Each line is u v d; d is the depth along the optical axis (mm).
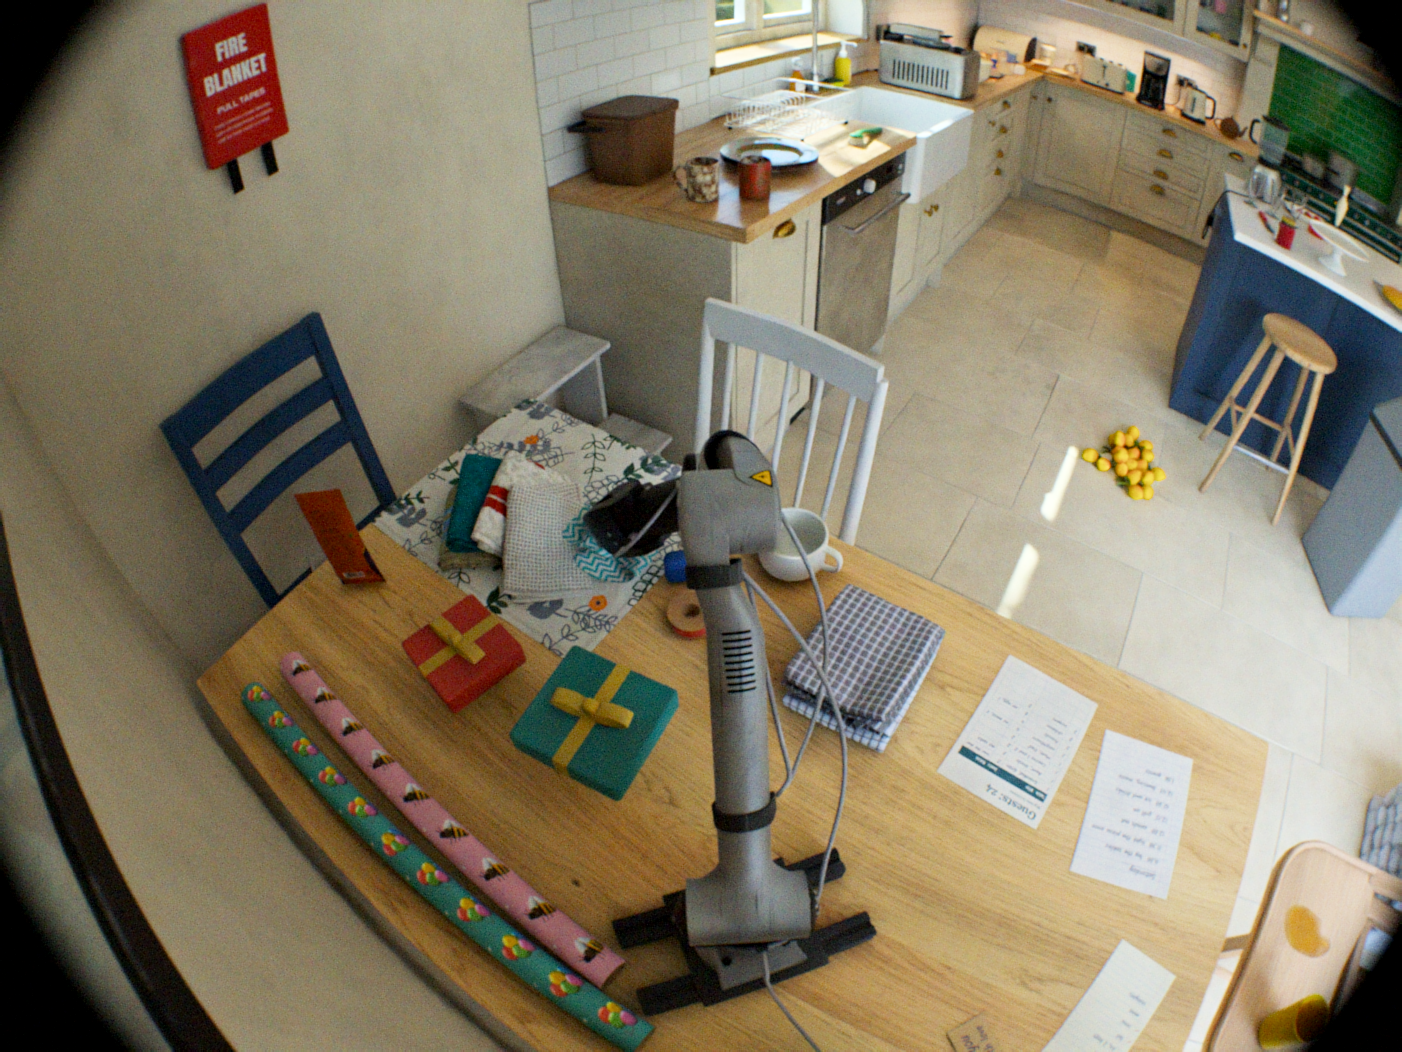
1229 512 2141
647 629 970
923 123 2663
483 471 1089
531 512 1033
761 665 558
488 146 1547
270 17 914
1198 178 3279
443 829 722
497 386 1819
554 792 801
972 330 2924
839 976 638
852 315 2328
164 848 292
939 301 3096
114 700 426
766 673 593
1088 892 673
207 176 986
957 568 2015
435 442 1829
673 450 2145
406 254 1498
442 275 1618
